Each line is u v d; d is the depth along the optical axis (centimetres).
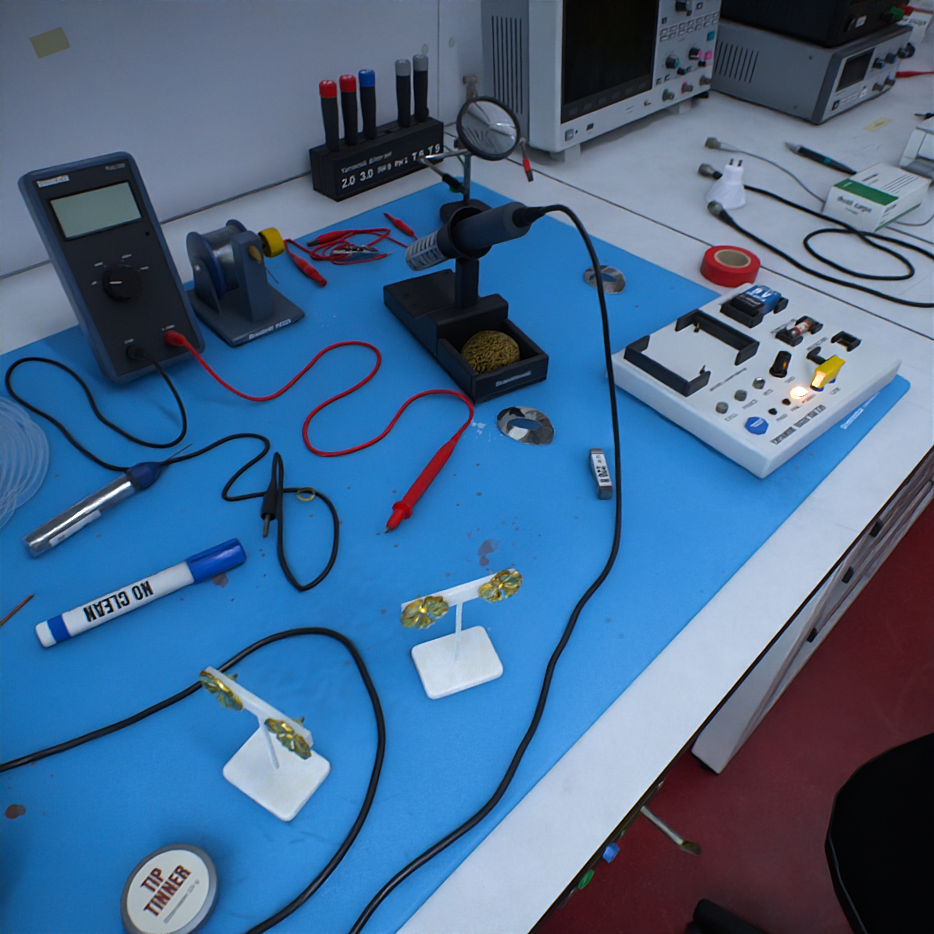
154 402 66.2
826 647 157.9
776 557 56.6
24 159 75.5
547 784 43.9
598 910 121.5
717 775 136.4
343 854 40.3
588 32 96.2
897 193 94.0
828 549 57.3
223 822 41.6
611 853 45.1
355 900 39.1
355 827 41.2
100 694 46.7
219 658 48.7
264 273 70.7
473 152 80.1
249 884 39.4
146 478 58.1
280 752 43.9
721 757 132.6
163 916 36.9
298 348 72.5
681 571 55.1
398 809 42.4
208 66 83.8
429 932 38.4
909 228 95.2
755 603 53.5
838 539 58.0
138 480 57.6
